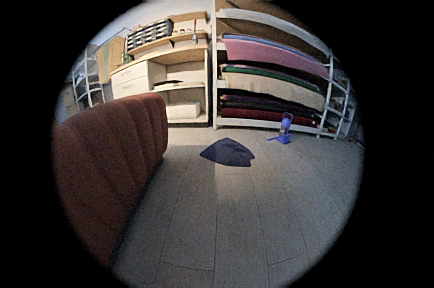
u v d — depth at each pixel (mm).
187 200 460
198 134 1070
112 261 148
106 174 197
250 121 1064
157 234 310
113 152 223
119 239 232
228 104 1093
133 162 319
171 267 208
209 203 446
